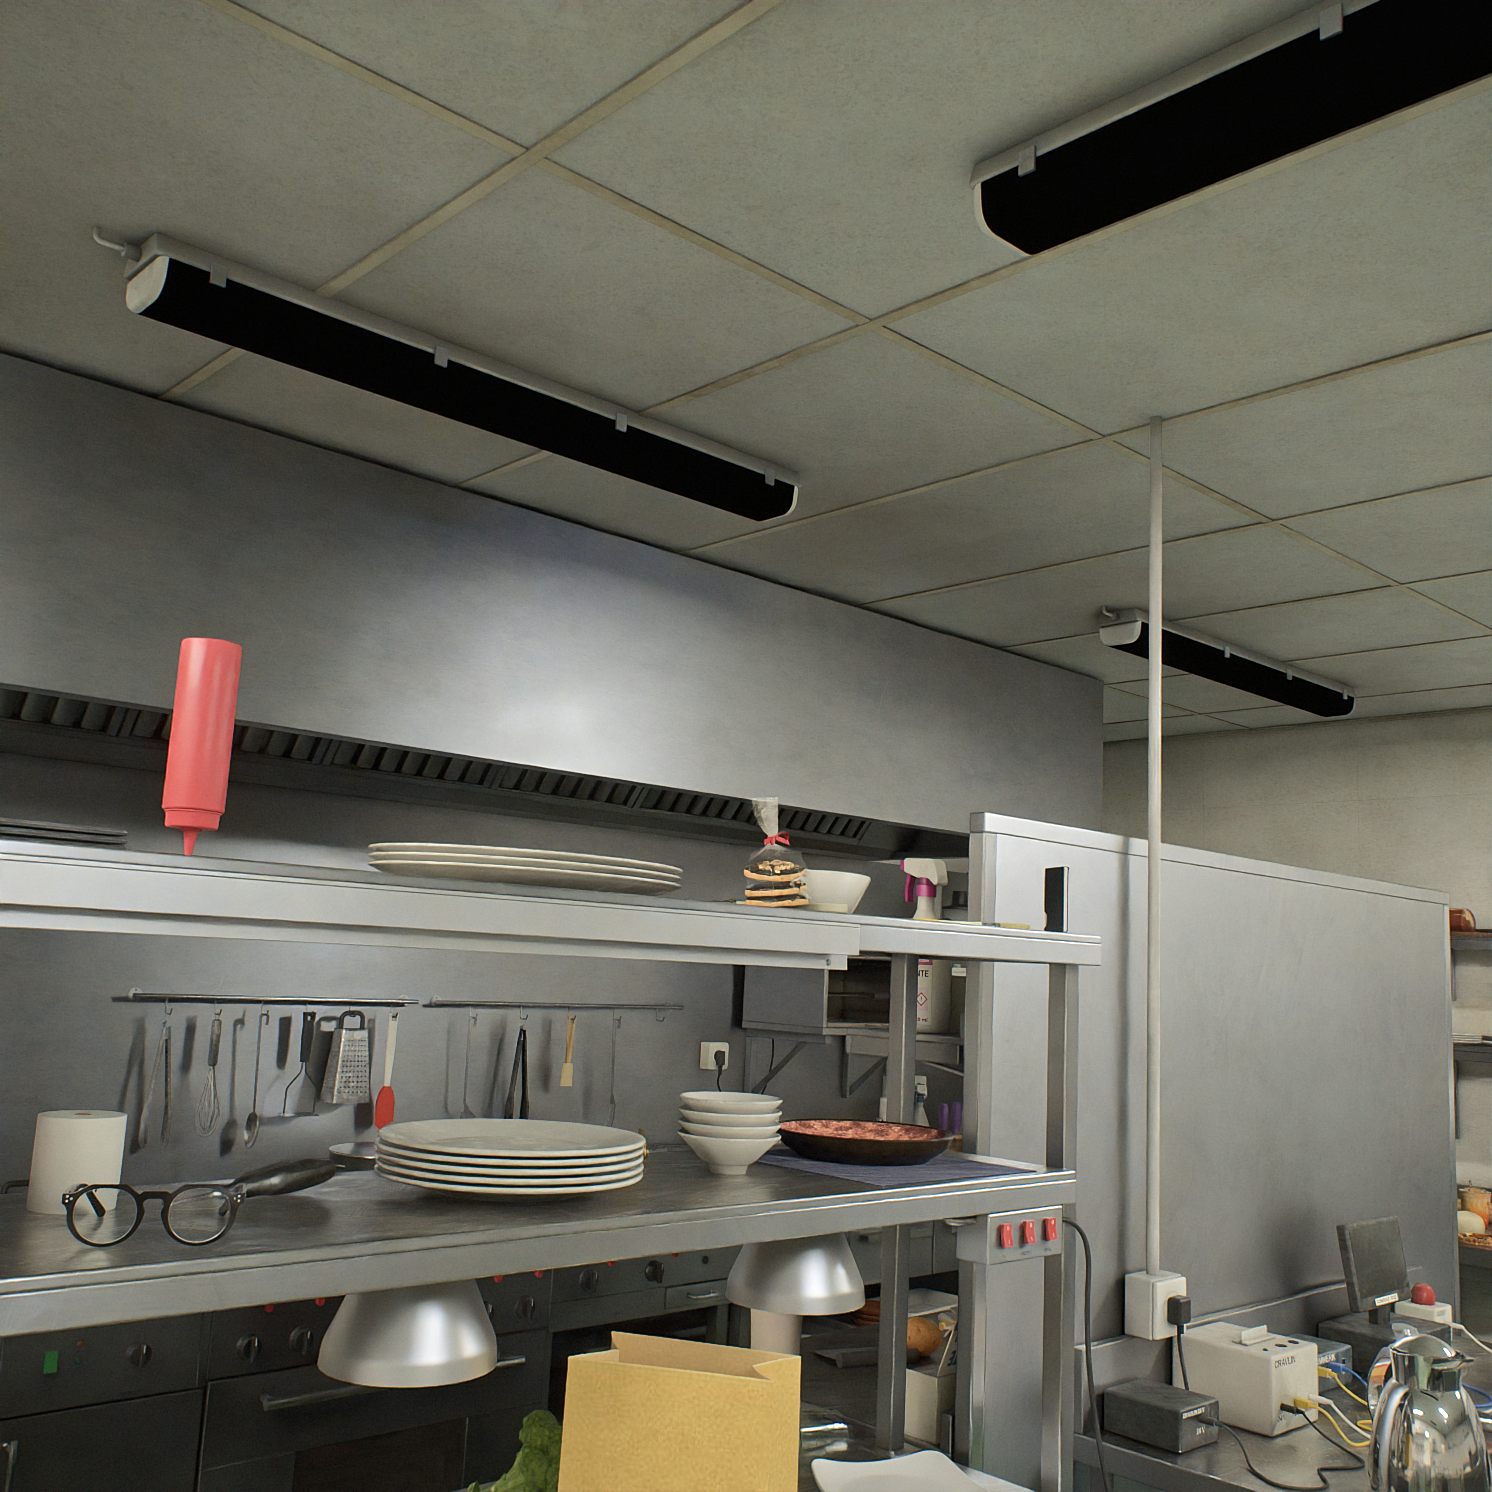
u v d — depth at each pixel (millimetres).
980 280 2027
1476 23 1322
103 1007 3399
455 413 2393
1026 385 2386
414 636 2920
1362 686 4567
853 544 3319
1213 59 1512
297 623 2749
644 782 3295
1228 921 2579
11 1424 2551
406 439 2780
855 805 3771
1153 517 2458
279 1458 2872
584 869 1426
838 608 3790
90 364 2491
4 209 1970
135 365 2485
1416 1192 3008
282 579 2736
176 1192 1121
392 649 2883
